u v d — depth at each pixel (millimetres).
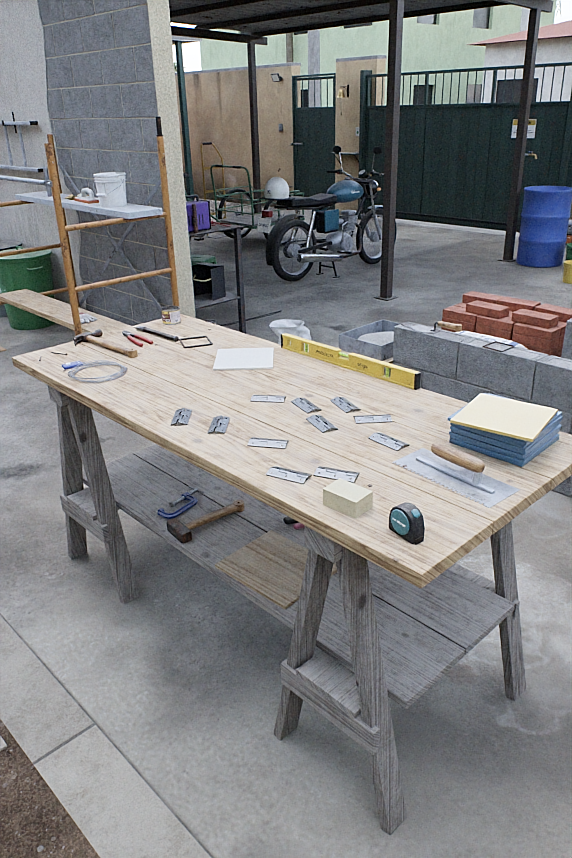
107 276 5285
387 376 2159
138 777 1878
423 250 8327
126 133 4510
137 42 4133
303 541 2236
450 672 2190
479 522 1425
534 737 1960
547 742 1943
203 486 2577
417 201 9860
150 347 2524
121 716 2068
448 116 9102
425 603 1945
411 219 10014
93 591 2608
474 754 1914
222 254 8442
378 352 3642
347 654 1773
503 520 1458
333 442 1778
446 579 2039
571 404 2969
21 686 2186
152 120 4267
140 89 4255
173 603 2532
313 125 11000
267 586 2014
